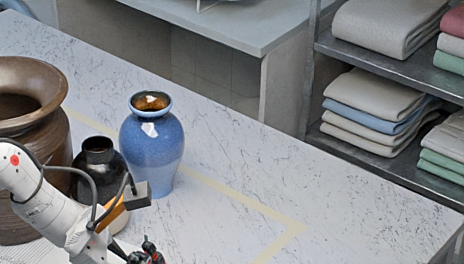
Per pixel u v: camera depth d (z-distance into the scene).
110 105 2.386
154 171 1.975
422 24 2.654
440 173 2.742
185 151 2.218
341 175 2.153
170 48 3.835
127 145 1.954
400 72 2.595
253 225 1.989
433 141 2.720
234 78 3.674
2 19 2.780
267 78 2.685
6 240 1.893
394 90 2.836
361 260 1.904
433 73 2.594
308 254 1.914
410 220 2.019
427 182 2.741
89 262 1.422
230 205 2.046
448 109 3.084
